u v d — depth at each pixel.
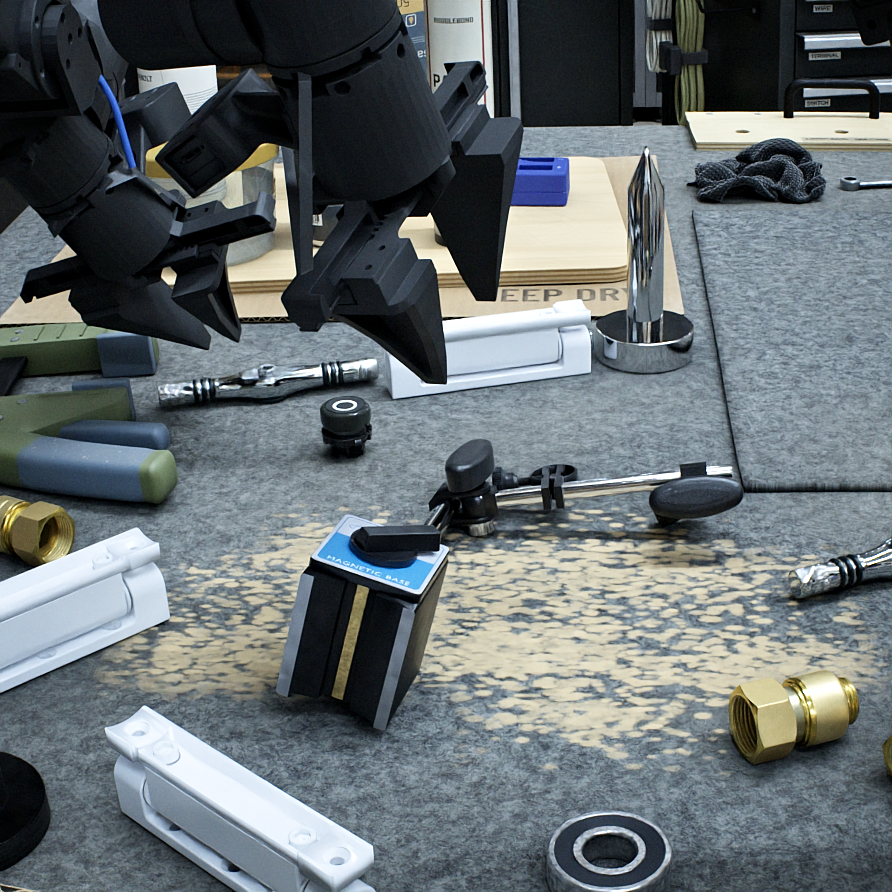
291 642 0.636
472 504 0.787
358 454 0.887
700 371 0.976
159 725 0.590
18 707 0.675
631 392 0.952
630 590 0.743
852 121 1.499
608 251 1.141
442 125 0.612
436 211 0.683
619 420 0.916
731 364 0.970
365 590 0.628
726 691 0.664
